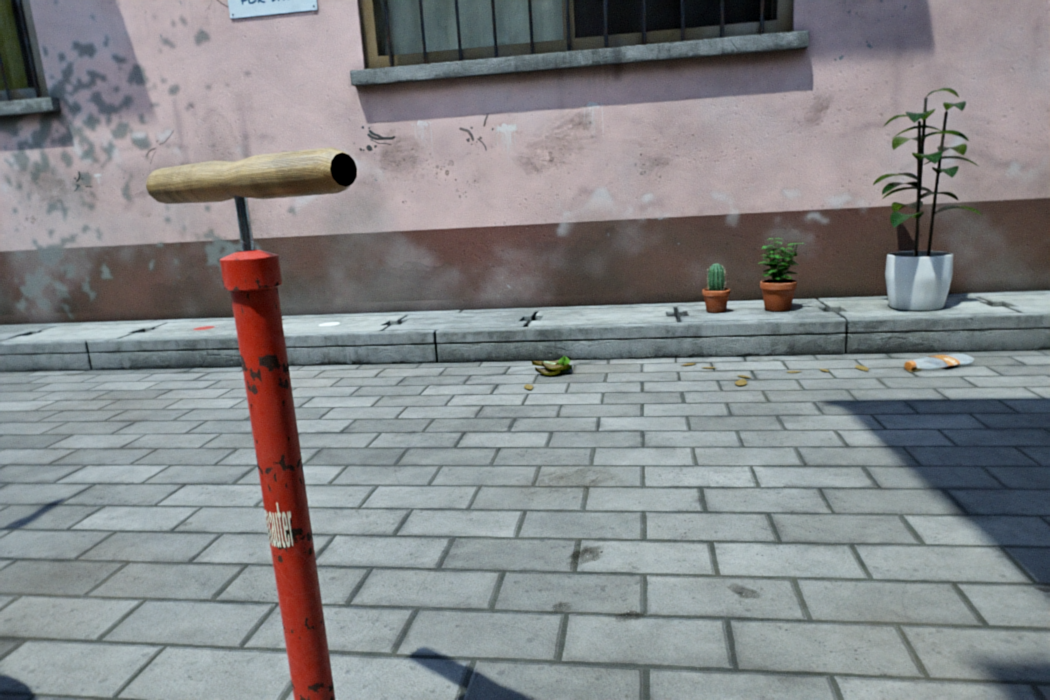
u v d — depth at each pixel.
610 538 1.185
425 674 0.880
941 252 2.318
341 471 1.541
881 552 1.093
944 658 0.853
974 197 2.461
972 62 2.365
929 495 1.269
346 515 1.328
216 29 2.699
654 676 0.852
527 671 0.874
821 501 1.271
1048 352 2.128
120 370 2.623
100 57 2.791
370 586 1.084
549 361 2.290
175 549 1.237
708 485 1.363
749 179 2.552
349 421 1.876
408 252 2.796
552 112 2.595
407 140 2.695
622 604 1.000
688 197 2.597
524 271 2.748
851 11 2.381
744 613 0.963
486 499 1.360
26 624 1.038
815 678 0.833
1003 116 2.390
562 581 1.066
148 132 2.835
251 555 1.200
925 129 2.227
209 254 2.920
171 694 0.871
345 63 2.660
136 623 1.024
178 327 2.796
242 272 0.554
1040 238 2.460
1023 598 0.959
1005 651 0.859
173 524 1.334
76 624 1.031
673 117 2.540
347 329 2.543
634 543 1.164
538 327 2.376
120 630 1.010
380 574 1.116
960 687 0.805
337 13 2.622
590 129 2.590
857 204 2.520
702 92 2.506
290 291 2.907
